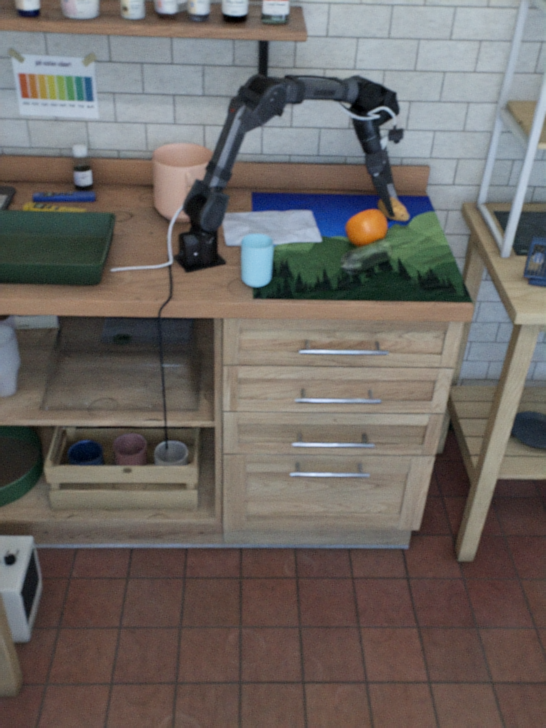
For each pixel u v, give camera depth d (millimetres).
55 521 2172
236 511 2138
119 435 2376
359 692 1978
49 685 1967
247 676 2001
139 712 1918
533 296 1818
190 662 2026
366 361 1844
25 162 2117
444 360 1848
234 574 2247
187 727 1893
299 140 2121
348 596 2202
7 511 2183
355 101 1852
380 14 1938
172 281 1775
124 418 1982
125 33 1739
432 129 2114
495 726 1924
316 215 2058
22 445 2379
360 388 1902
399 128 2109
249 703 1945
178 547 2316
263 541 2313
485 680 2018
